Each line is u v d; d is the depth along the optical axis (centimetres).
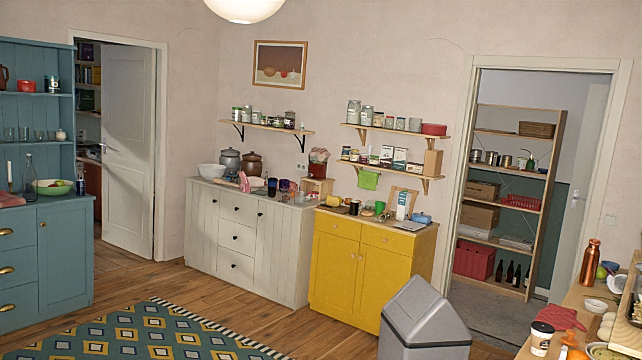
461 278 495.6
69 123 365.5
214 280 446.4
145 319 365.1
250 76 468.9
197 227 456.0
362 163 390.8
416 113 374.8
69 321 355.0
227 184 433.7
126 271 450.0
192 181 450.9
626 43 293.8
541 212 441.8
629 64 293.0
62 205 344.2
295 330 368.7
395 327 252.2
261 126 438.1
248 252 420.8
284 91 447.0
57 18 360.5
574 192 434.2
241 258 426.6
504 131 469.3
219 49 488.7
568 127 452.7
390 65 382.9
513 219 490.1
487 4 336.2
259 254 413.4
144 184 471.8
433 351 244.0
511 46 330.3
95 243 514.7
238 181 459.8
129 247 498.3
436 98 364.3
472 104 353.6
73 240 356.4
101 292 404.2
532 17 321.0
